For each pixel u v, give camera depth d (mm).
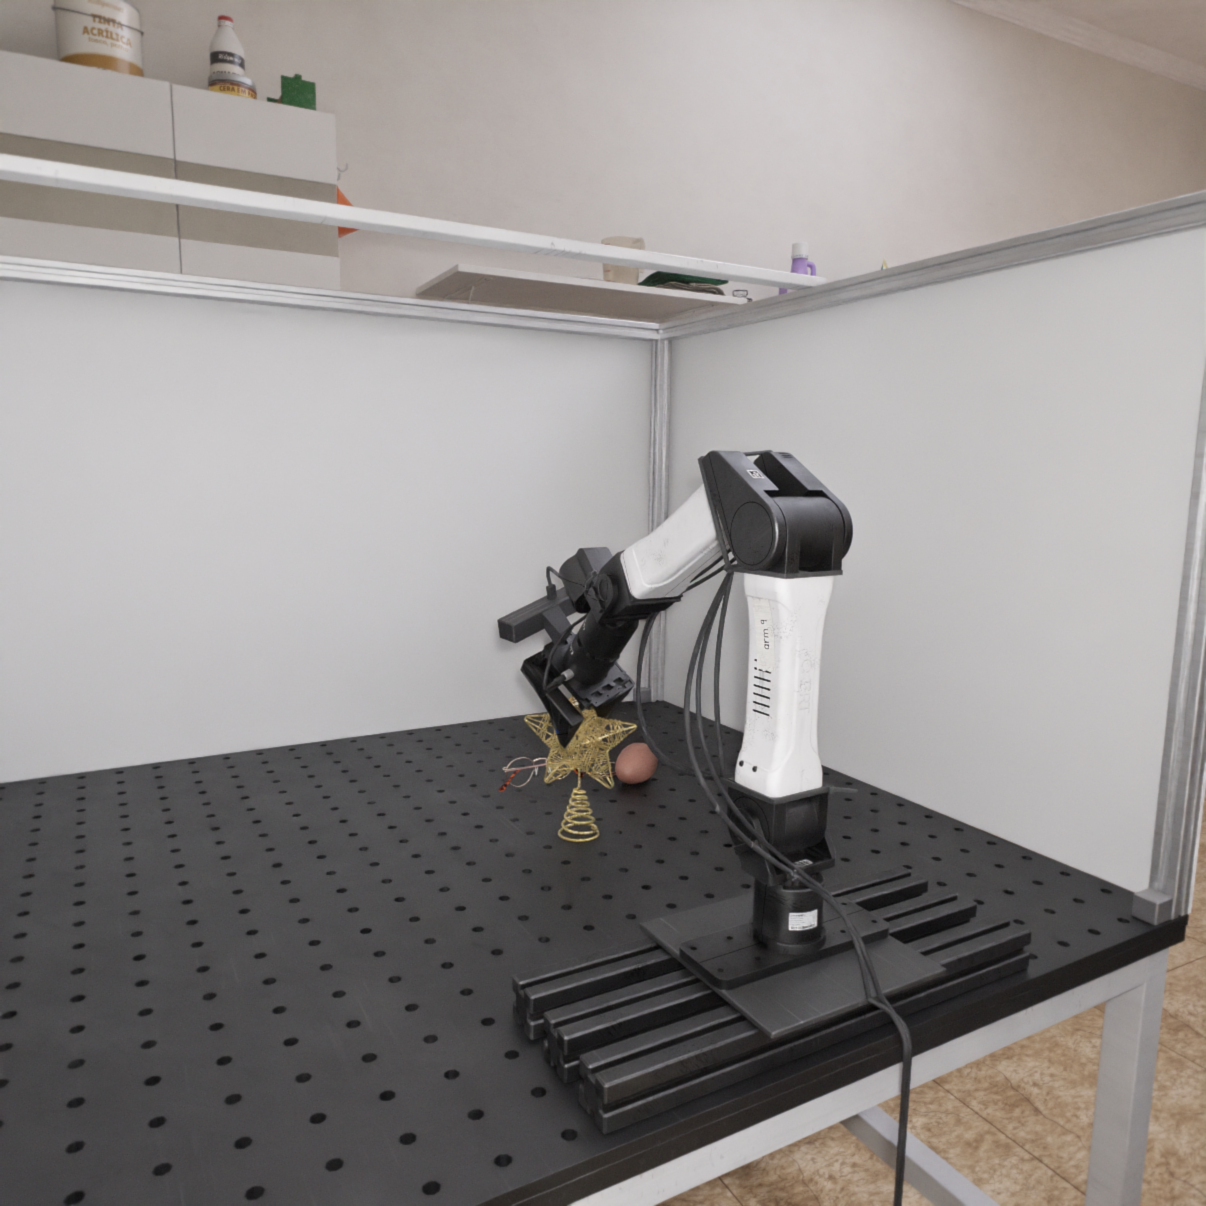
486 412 1663
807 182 3124
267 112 2072
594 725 1168
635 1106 667
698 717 740
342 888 1040
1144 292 1000
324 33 2358
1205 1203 1519
